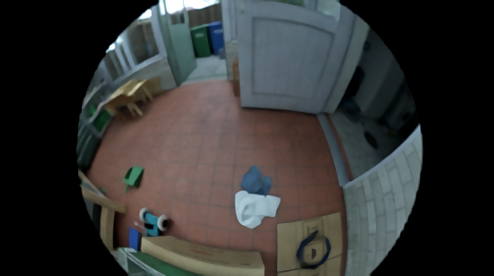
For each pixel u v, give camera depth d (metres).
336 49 0.546
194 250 0.435
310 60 0.710
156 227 0.540
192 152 0.948
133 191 0.722
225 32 0.980
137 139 1.052
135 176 0.800
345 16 0.261
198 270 0.291
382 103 0.910
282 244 0.568
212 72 1.863
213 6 1.545
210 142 1.000
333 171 0.837
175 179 0.817
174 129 1.099
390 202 0.274
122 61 0.875
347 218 0.606
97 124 0.946
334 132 1.065
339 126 1.117
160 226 0.526
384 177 0.358
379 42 0.390
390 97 0.765
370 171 0.481
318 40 0.542
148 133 1.092
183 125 1.123
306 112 1.183
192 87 1.574
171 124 1.143
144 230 0.558
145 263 0.185
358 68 0.923
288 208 0.712
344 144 0.983
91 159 0.869
